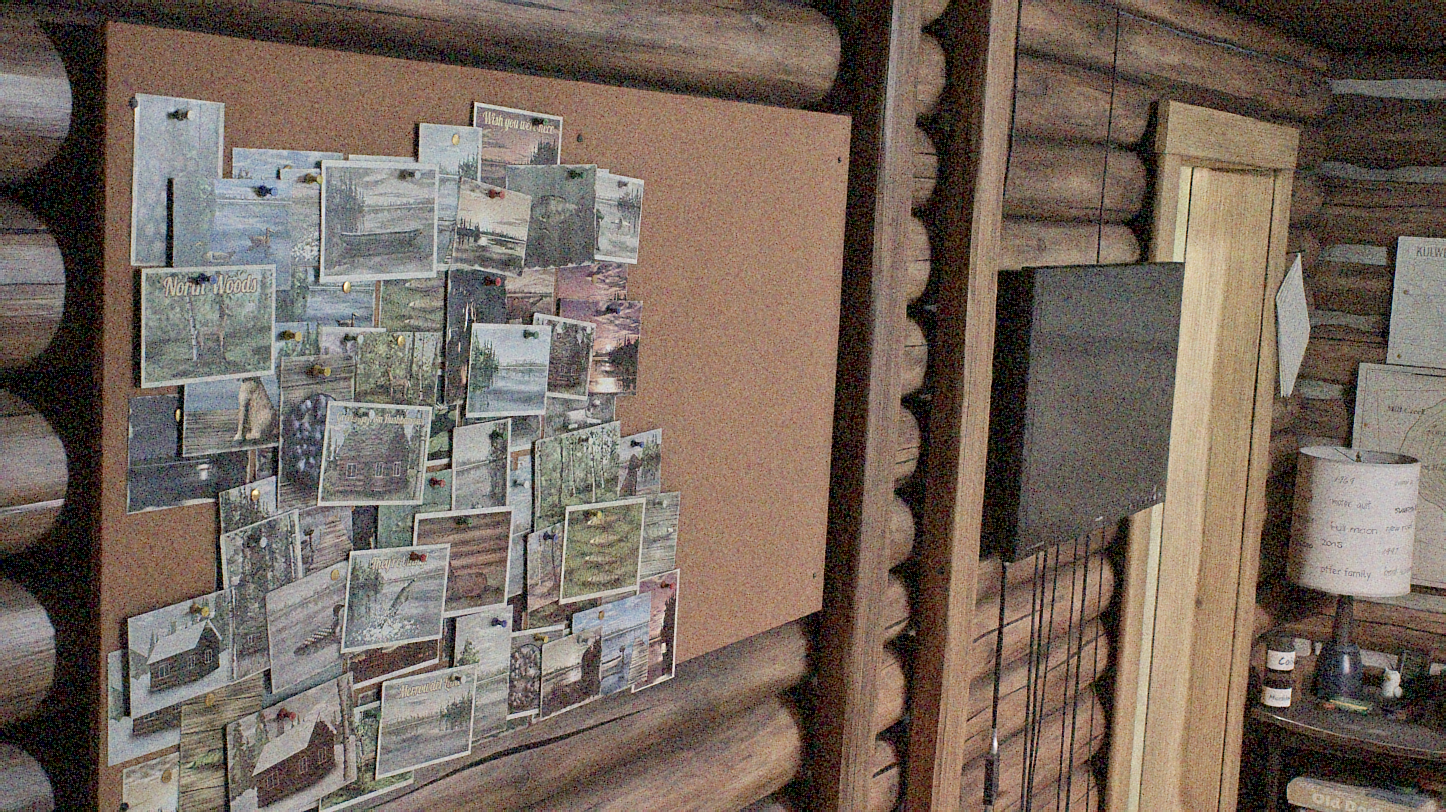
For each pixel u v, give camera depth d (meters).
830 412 2.407
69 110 1.336
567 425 1.888
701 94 2.174
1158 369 3.353
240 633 1.507
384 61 1.590
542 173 1.797
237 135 1.452
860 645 2.462
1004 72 2.683
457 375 1.718
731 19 2.133
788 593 2.359
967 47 2.645
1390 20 4.023
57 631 1.387
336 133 1.549
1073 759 3.497
